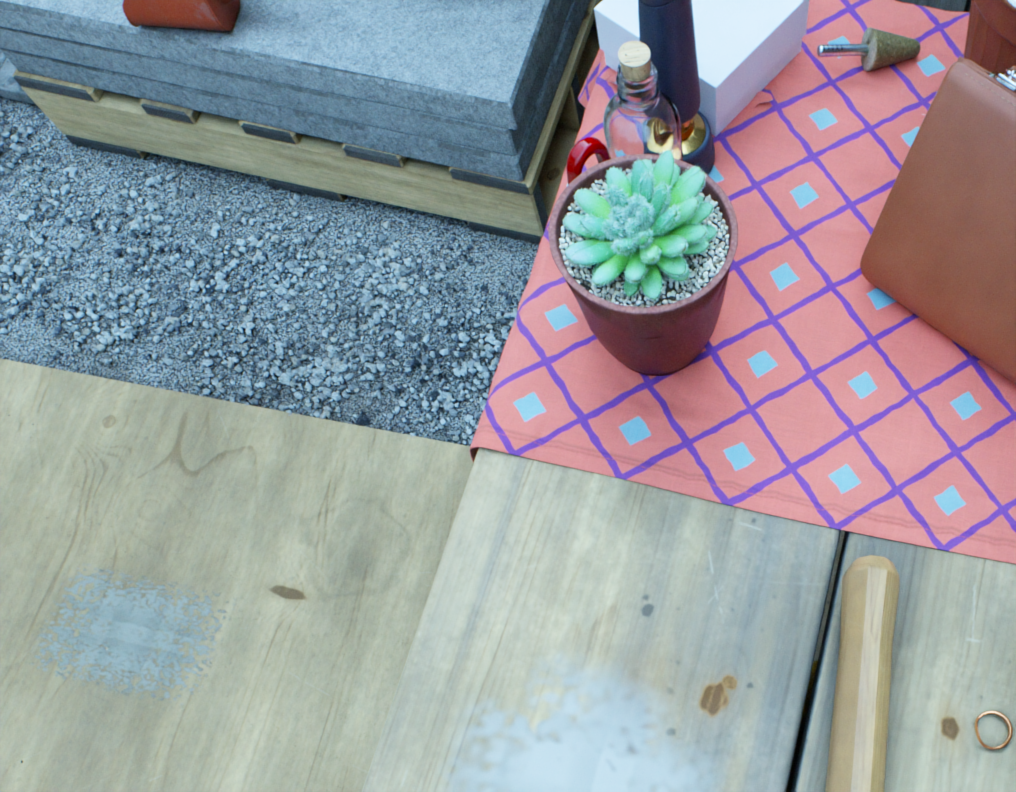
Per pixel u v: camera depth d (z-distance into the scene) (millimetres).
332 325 1355
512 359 454
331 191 1402
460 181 1314
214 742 1182
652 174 370
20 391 1306
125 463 1282
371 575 1251
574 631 420
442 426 1318
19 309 1348
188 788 1165
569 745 404
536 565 428
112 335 1345
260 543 1258
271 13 1207
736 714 412
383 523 1272
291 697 1201
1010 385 462
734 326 465
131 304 1351
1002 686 420
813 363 461
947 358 465
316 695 1203
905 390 459
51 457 1281
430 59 1197
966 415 456
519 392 449
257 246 1389
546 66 1291
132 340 1346
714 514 438
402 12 1216
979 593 432
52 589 1229
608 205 384
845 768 371
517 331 460
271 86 1230
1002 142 388
